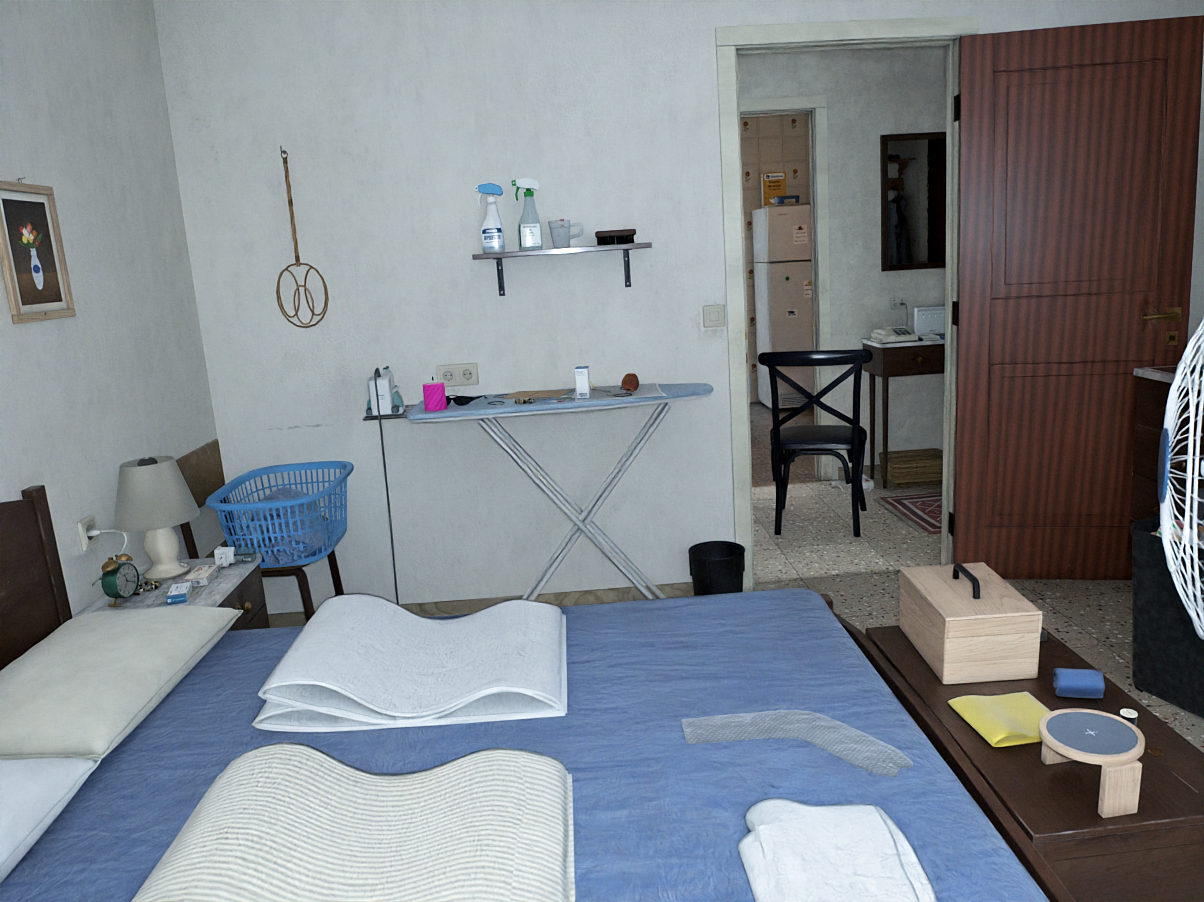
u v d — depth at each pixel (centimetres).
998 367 330.0
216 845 113.4
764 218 689.6
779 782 139.9
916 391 502.3
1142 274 311.5
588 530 311.0
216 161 309.6
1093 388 323.8
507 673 169.9
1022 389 329.4
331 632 183.7
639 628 201.5
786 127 726.4
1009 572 345.2
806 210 679.1
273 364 325.8
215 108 305.8
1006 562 344.6
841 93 465.7
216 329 322.2
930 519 425.5
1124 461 327.1
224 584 239.7
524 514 342.2
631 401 295.8
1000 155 313.5
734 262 323.8
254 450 332.4
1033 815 139.1
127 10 278.1
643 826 131.4
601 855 125.6
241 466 333.5
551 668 176.9
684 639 194.2
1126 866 136.4
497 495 340.1
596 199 318.1
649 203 319.2
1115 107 301.4
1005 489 338.9
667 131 314.0
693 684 173.8
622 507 343.2
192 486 289.2
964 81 309.6
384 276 320.7
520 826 123.5
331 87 306.0
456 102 308.9
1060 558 339.7
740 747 150.6
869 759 142.6
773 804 129.0
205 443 311.5
